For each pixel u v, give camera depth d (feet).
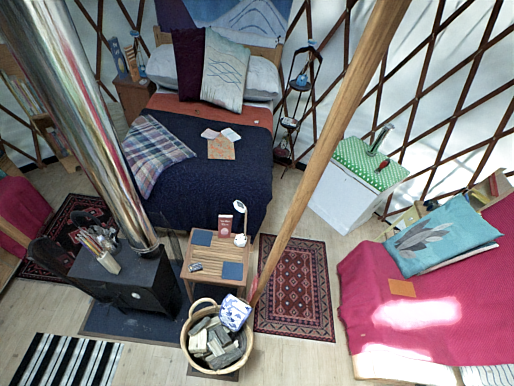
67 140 1.690
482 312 3.474
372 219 6.903
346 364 4.817
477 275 3.634
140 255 3.247
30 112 5.412
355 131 5.994
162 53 4.916
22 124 5.968
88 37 5.245
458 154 4.738
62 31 1.216
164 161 4.083
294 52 4.986
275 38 5.103
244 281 3.813
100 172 1.914
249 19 4.892
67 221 6.034
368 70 1.111
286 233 2.327
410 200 6.011
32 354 4.460
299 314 5.258
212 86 4.764
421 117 4.954
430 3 3.953
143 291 3.307
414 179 5.687
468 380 3.492
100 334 4.708
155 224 5.371
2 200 4.602
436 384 3.649
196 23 5.050
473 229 3.435
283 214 6.737
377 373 3.825
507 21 3.568
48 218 5.732
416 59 4.475
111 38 4.888
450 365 3.648
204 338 3.256
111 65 5.772
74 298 5.073
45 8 1.122
